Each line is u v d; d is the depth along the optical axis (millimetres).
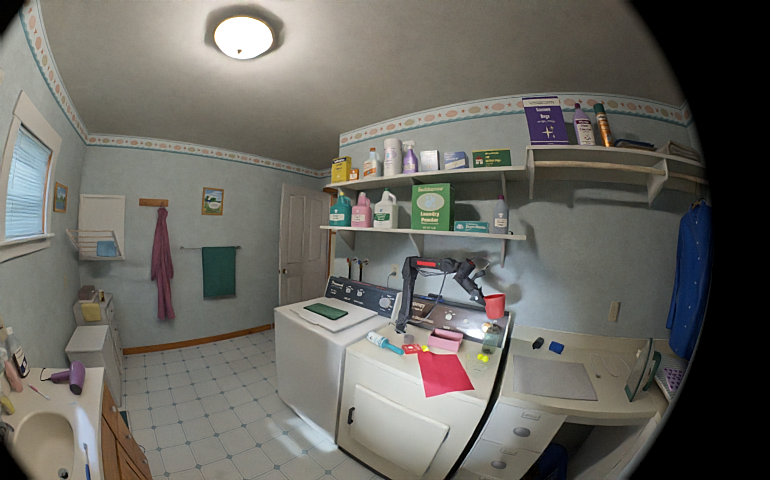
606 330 523
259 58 949
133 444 532
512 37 513
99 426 306
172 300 2114
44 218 681
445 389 663
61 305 860
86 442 204
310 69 1076
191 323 2267
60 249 944
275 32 758
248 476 794
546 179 867
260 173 2816
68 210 1088
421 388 739
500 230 910
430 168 1224
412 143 1318
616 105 380
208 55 850
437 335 1098
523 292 980
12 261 323
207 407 1344
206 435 1050
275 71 1084
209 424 1167
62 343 736
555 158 727
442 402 664
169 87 1057
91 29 310
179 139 1989
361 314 1443
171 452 787
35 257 564
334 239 5288
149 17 449
